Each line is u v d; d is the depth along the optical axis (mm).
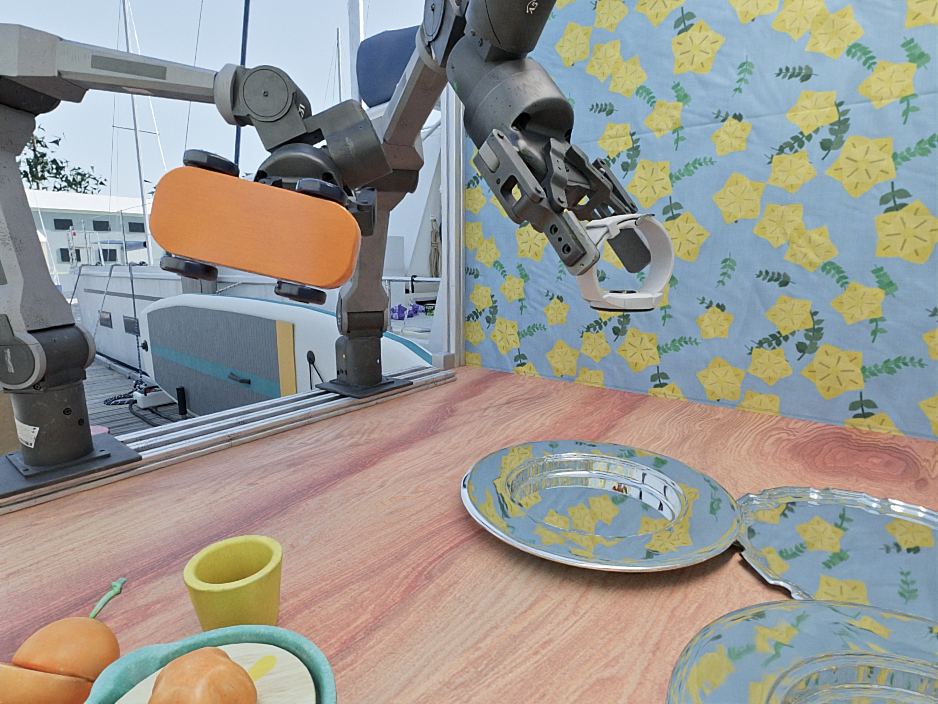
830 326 717
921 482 534
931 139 617
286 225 271
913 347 661
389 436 685
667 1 783
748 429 714
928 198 628
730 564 390
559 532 398
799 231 723
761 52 716
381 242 760
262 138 454
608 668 289
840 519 455
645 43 814
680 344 856
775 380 773
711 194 789
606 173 384
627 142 858
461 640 312
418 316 3078
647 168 844
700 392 847
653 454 558
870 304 684
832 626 289
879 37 631
